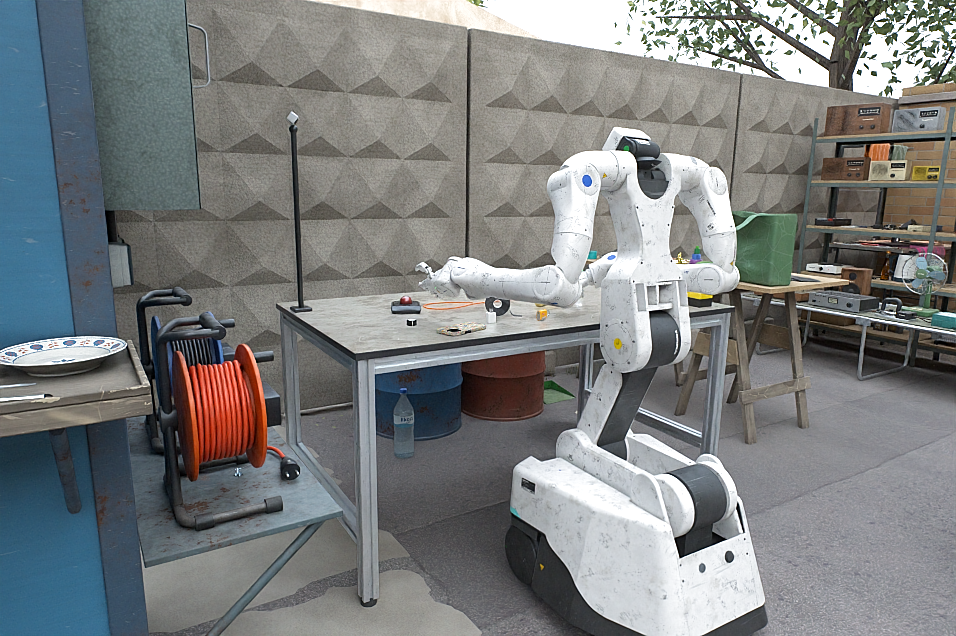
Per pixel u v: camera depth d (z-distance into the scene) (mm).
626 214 1680
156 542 1055
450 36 3365
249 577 1970
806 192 4992
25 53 788
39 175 817
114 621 961
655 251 1695
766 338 3472
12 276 822
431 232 3501
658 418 2751
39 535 891
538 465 1898
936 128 4302
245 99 2885
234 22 2807
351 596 1887
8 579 881
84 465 905
